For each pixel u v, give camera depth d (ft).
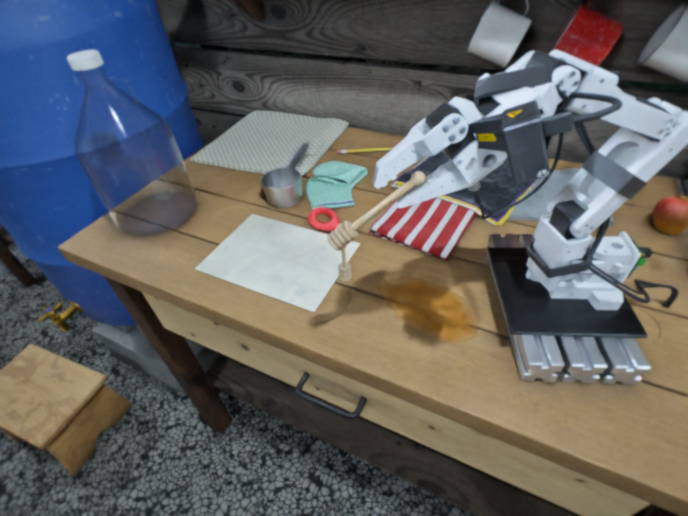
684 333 1.705
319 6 2.896
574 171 2.600
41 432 3.688
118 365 5.105
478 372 1.634
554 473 1.584
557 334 1.574
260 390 3.856
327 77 3.237
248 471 4.059
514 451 1.613
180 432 4.405
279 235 2.372
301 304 1.963
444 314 1.859
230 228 2.458
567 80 0.973
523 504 3.017
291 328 1.862
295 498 3.850
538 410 1.503
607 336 1.558
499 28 2.215
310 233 2.366
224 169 2.999
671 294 1.757
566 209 1.420
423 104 3.022
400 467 3.265
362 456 3.349
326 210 2.456
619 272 1.591
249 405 4.585
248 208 2.603
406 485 3.869
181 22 3.531
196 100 4.077
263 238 2.361
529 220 2.325
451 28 2.603
